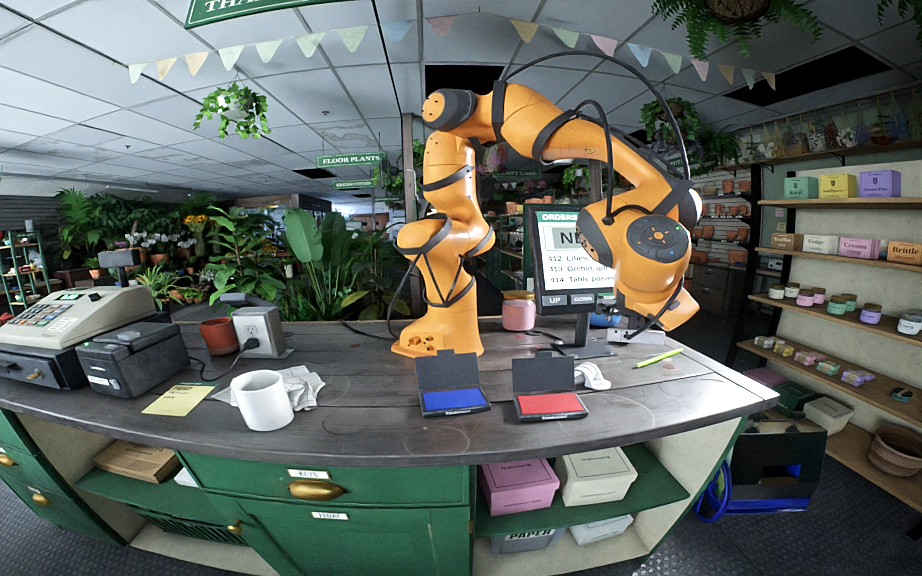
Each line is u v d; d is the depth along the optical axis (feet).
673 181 1.216
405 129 9.622
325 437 1.394
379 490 1.428
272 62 5.315
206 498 1.874
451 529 1.555
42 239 9.493
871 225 2.826
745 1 1.953
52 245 9.778
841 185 2.792
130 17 2.652
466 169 2.089
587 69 6.152
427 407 1.639
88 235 10.666
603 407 1.586
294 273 24.964
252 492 1.419
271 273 8.824
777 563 1.535
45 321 1.661
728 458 2.624
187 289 14.870
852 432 2.662
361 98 8.036
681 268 1.040
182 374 1.973
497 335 2.902
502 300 14.943
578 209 2.165
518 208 12.948
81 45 2.800
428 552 1.666
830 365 2.989
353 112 9.147
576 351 2.382
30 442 1.375
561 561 2.107
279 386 1.459
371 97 8.022
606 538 2.319
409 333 2.508
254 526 1.516
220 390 1.795
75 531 1.654
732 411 1.354
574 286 2.081
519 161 18.070
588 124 1.400
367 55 5.569
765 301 4.134
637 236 1.049
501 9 3.996
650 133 7.092
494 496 1.842
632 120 9.599
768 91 5.409
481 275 22.631
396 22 3.922
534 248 2.115
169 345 1.911
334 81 6.730
